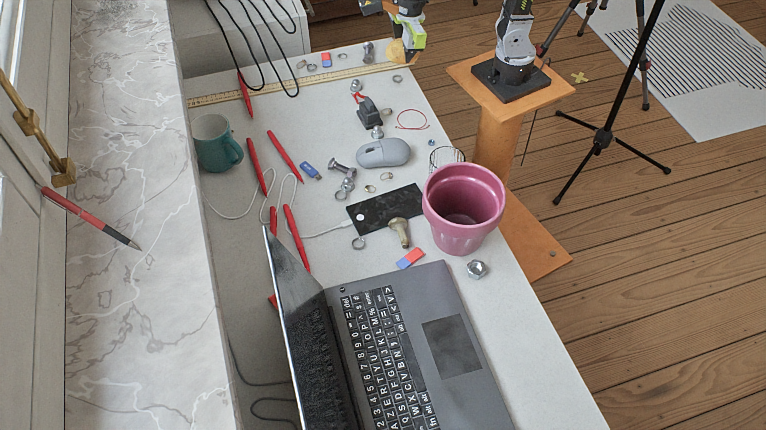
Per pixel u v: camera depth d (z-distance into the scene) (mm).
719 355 1689
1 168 585
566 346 1711
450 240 971
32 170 644
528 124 2294
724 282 1843
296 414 856
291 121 1242
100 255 695
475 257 1026
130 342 625
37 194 660
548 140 2239
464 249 997
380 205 1088
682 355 1690
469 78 1396
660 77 2457
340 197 1112
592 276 1860
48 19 873
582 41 2629
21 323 540
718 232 1965
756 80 2445
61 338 618
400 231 1035
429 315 938
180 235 713
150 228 720
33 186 654
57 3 938
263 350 918
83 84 892
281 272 776
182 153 799
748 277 1854
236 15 1350
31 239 612
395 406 847
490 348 919
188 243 706
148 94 876
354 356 895
